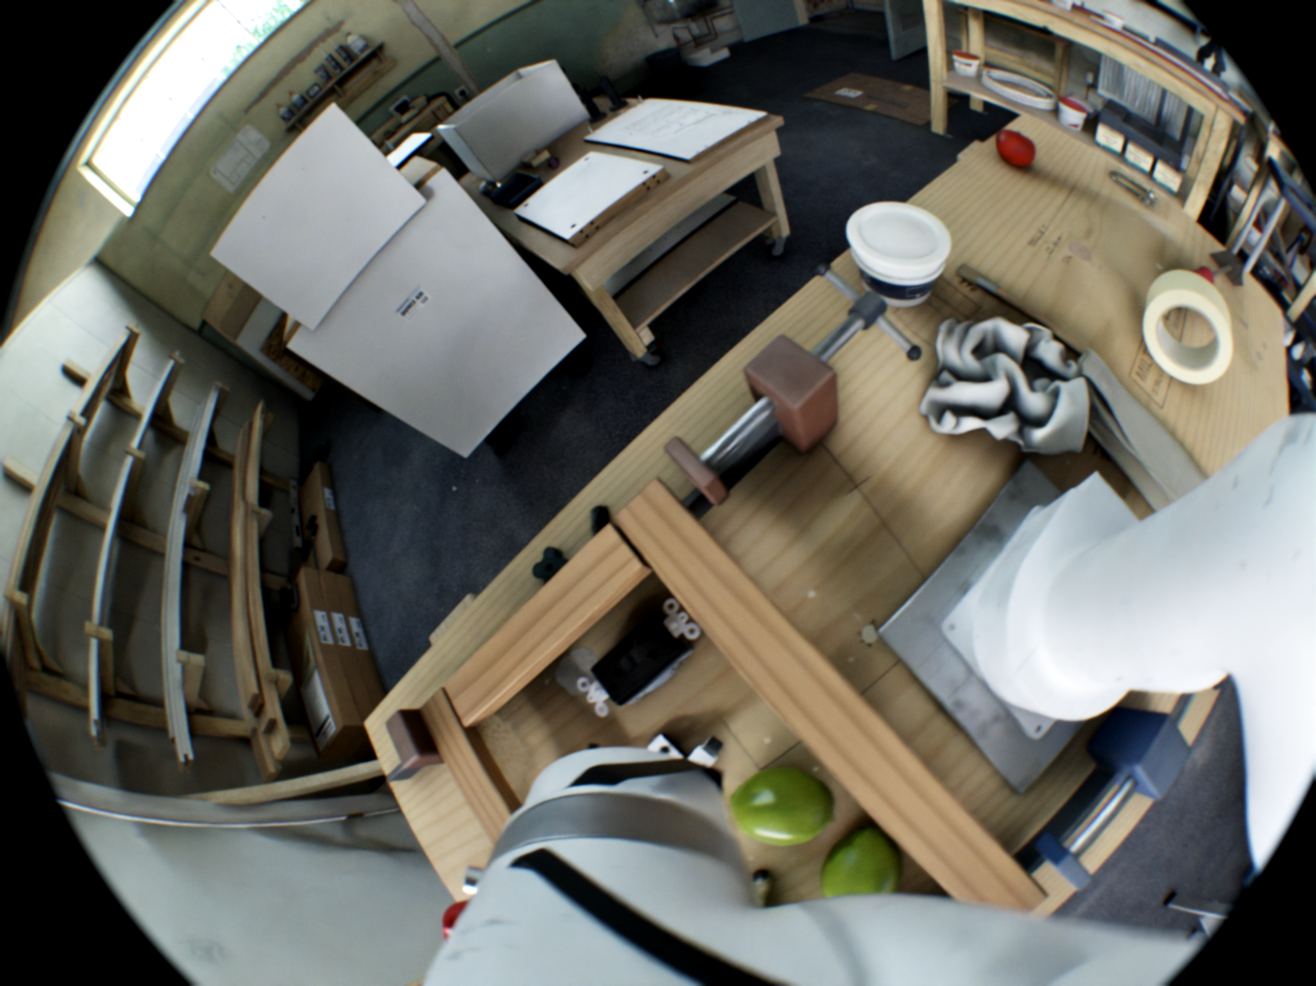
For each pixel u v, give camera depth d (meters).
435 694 0.330
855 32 2.175
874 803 0.203
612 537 0.323
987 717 0.231
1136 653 0.093
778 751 0.284
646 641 0.315
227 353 1.917
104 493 0.616
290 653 1.270
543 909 0.052
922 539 0.302
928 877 0.201
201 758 0.588
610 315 1.118
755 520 0.352
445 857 0.324
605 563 0.318
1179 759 0.102
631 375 1.423
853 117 1.621
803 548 0.332
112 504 0.596
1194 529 0.068
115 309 0.778
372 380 0.952
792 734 0.285
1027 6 0.456
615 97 1.176
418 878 0.821
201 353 1.617
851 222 0.342
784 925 0.052
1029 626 0.186
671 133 0.967
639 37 2.235
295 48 0.855
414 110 1.543
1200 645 0.057
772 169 1.053
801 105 1.788
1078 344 0.286
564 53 2.082
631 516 0.324
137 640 0.572
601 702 0.316
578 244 0.891
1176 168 0.509
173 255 1.134
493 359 1.181
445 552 1.452
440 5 1.266
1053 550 0.193
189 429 1.323
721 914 0.059
